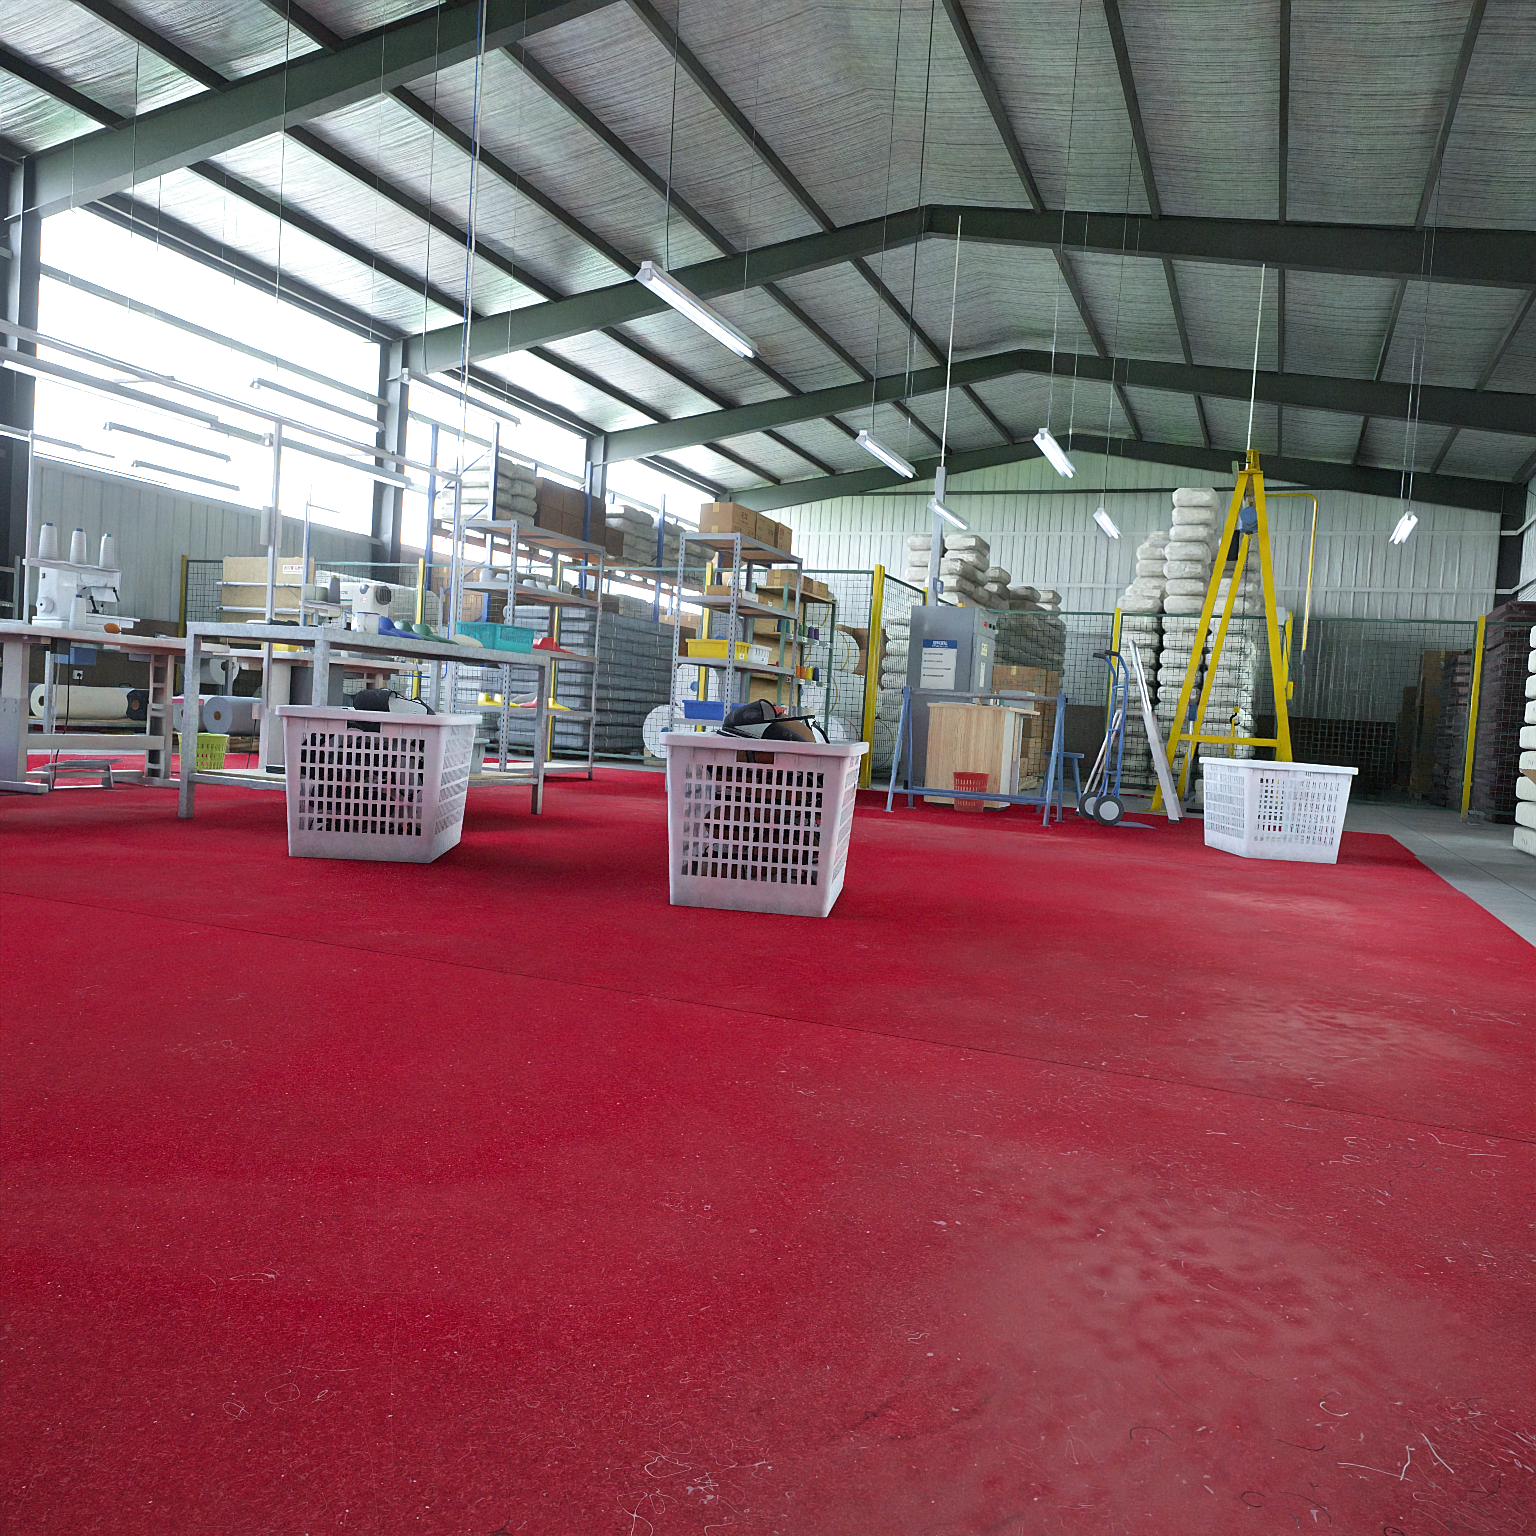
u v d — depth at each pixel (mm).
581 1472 908
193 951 2569
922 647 10677
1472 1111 2001
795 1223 1376
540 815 6191
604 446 21472
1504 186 11035
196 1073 1772
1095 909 4069
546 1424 965
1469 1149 1804
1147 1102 1926
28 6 9698
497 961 2653
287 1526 832
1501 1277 1364
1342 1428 1037
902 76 11188
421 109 11300
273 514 6655
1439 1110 1993
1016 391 21063
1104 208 13167
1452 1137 1856
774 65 11088
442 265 14691
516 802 6900
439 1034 2052
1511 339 14365
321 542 15872
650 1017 2254
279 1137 1540
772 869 3556
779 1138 1649
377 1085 1766
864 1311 1181
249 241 13751
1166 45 9869
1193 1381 1095
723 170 12895
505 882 3819
